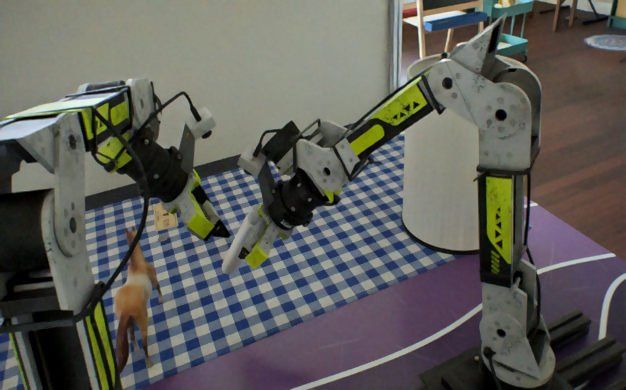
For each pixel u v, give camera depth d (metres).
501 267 0.574
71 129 0.404
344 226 1.131
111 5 1.174
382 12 1.489
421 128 0.946
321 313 0.908
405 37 5.387
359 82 1.555
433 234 1.024
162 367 0.831
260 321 0.903
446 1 3.871
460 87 0.508
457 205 0.969
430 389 0.717
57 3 1.126
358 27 1.475
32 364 0.415
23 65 1.147
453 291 0.933
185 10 1.249
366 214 1.165
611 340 0.773
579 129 3.254
